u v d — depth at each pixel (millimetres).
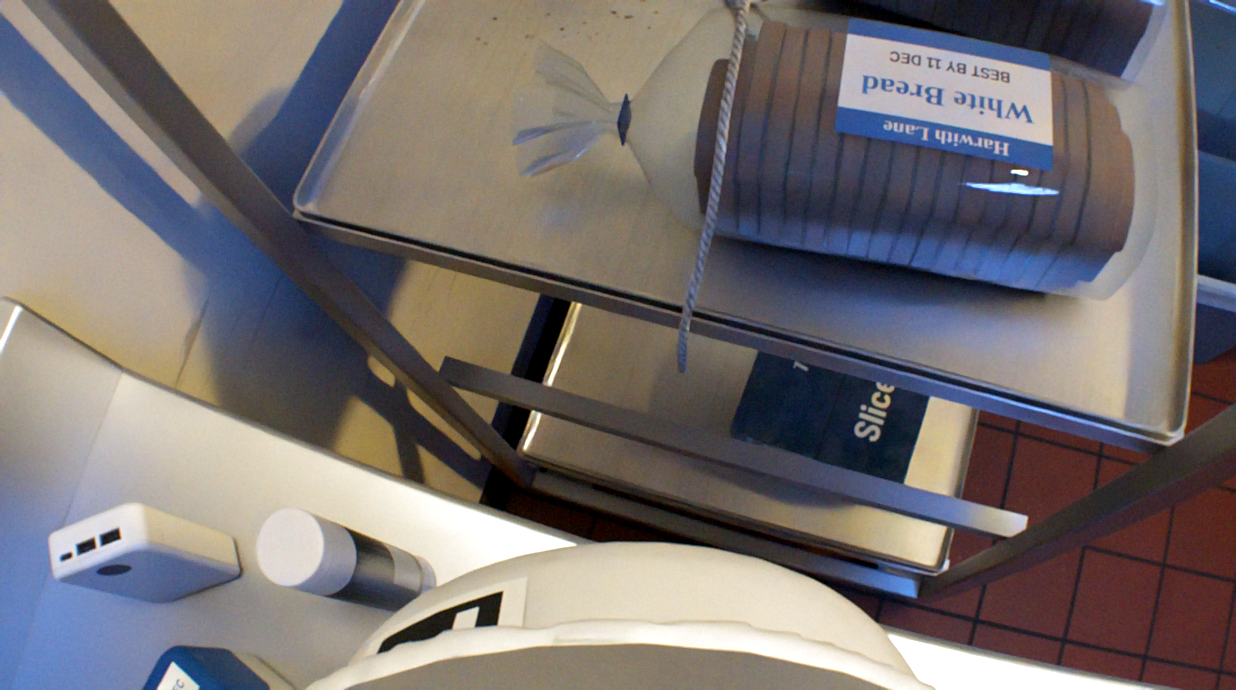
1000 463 1274
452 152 564
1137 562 1187
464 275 1005
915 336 484
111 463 448
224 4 507
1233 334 1136
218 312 593
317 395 757
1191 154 495
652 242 523
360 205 557
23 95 372
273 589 412
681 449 792
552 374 1196
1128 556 1193
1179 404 442
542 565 95
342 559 306
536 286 515
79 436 441
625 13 593
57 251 427
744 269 510
